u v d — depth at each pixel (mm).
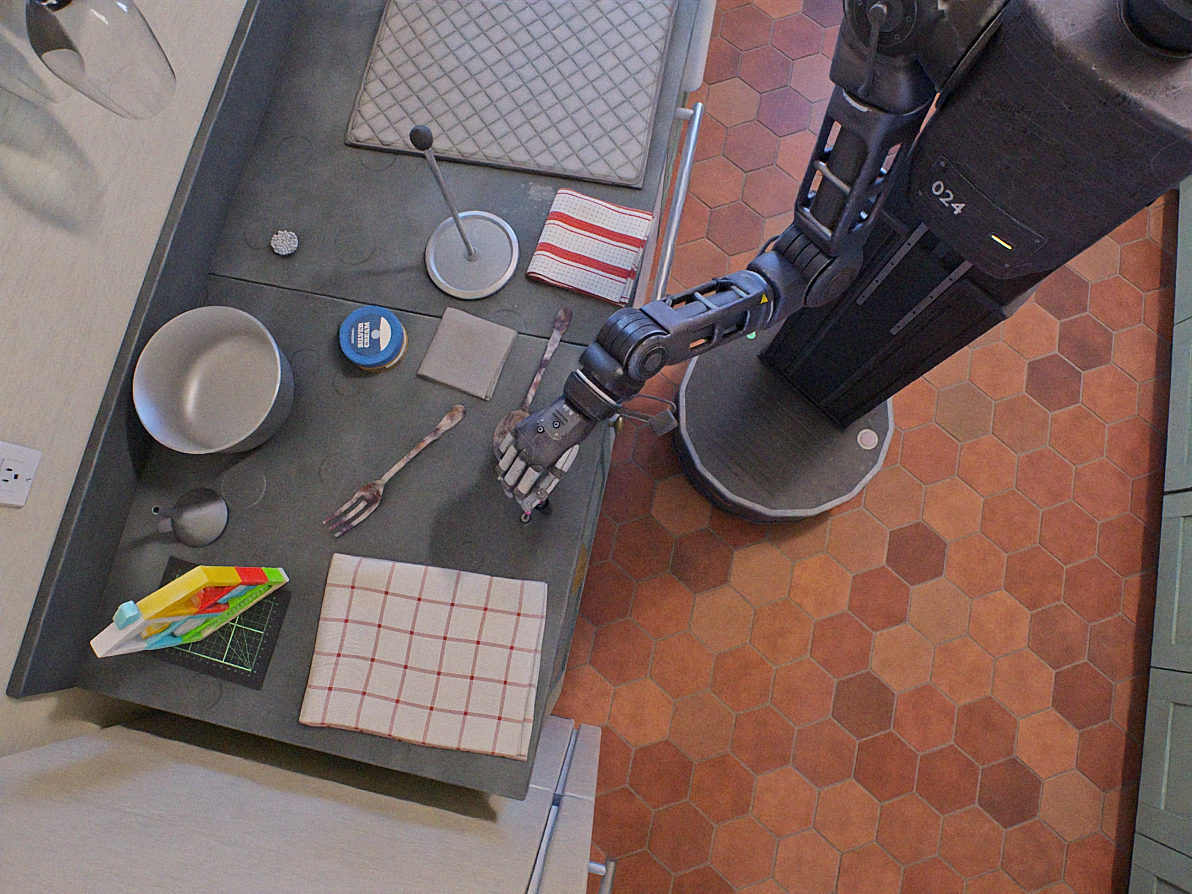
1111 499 1773
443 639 859
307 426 919
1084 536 1758
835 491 1551
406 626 863
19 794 675
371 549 887
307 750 1013
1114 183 475
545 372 923
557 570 876
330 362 935
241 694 859
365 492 895
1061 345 1852
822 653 1726
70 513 815
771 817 1660
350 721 842
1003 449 1805
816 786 1672
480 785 832
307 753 1000
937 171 586
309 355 937
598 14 1016
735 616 1748
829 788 1668
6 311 692
